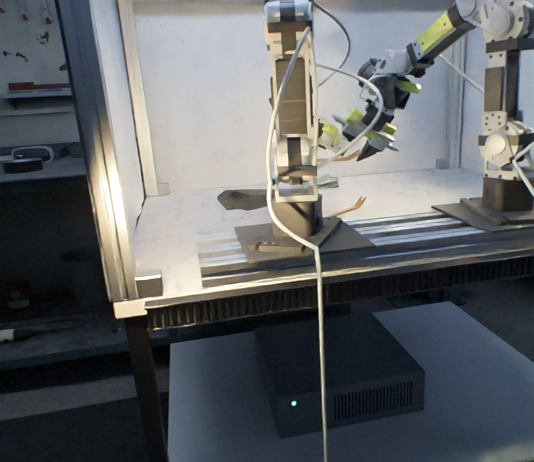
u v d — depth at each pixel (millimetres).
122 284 775
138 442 1604
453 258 893
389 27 1685
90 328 2037
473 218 975
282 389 1256
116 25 1393
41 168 1800
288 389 1254
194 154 1661
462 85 1759
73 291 2256
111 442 1611
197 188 1695
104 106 686
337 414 1280
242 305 791
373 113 1179
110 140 701
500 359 1571
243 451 1225
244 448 1235
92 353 1896
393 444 1222
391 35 1695
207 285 812
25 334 1960
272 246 833
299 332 1551
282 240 863
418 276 855
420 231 961
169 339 1955
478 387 1433
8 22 2119
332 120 1733
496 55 925
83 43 666
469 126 1763
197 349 1736
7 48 2146
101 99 683
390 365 1338
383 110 1166
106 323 2076
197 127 1639
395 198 1397
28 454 1573
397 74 1130
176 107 1601
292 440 1255
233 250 884
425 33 1024
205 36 1560
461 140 1828
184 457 1215
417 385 1313
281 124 859
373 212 1251
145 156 1590
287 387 1263
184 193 1640
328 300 825
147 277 775
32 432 1678
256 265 821
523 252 909
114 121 1068
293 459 1189
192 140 1646
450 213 1023
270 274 832
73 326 2064
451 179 1634
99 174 711
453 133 1806
